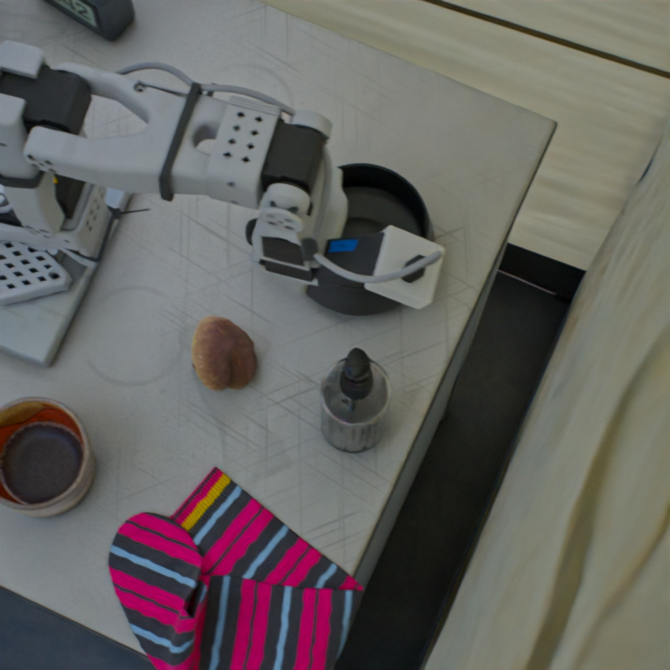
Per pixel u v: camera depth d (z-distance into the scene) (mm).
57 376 913
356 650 1707
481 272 940
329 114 979
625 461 526
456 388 1821
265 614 858
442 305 932
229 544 873
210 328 880
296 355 919
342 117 979
